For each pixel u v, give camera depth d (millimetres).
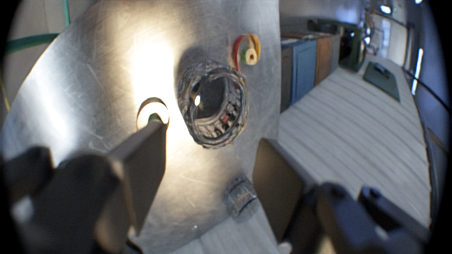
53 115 124
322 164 656
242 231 533
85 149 189
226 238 522
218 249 486
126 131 234
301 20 1592
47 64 91
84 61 145
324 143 751
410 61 2249
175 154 314
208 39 257
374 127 676
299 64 868
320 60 1027
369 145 601
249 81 348
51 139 128
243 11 268
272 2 292
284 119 1001
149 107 245
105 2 132
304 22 1638
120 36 171
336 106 971
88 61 150
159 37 210
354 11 2862
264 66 356
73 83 142
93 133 193
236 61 292
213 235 534
